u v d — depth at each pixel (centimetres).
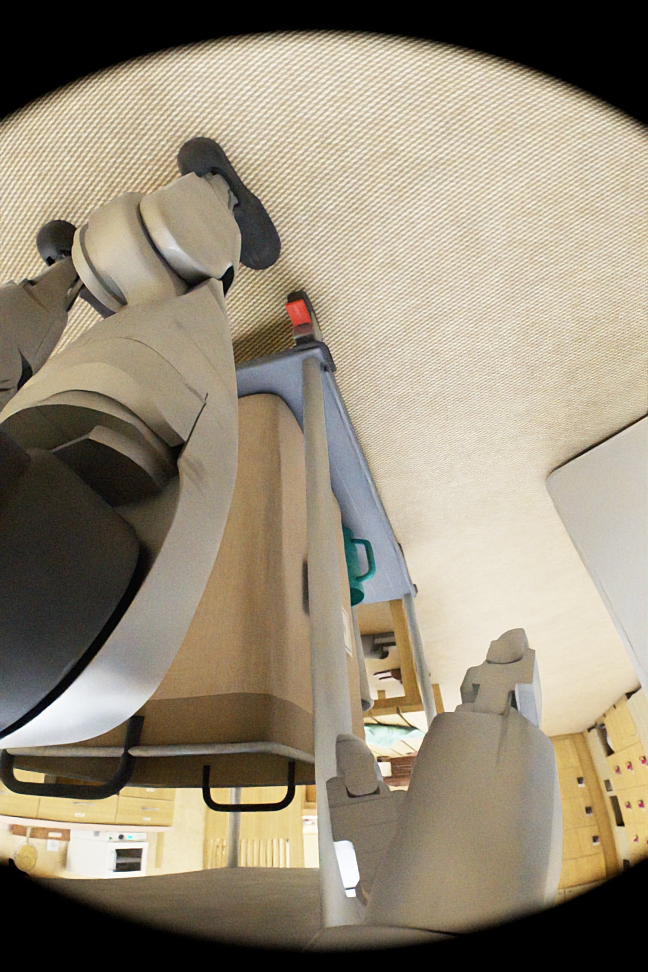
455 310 72.6
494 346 78.3
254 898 47.4
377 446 97.4
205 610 40.3
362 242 63.4
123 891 46.3
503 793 10.2
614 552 84.7
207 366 24.6
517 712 14.3
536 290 69.7
